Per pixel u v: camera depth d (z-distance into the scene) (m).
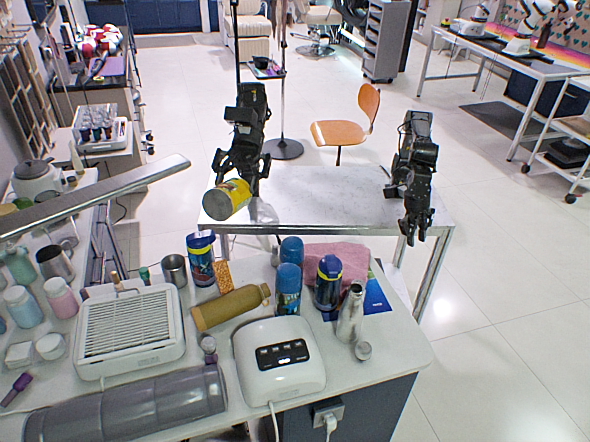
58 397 0.941
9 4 1.907
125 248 2.448
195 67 5.090
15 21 2.059
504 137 3.804
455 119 4.092
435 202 1.624
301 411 1.065
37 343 1.004
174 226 2.626
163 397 0.875
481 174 3.261
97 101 2.438
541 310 2.171
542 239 2.640
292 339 0.973
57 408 0.859
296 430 1.129
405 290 2.067
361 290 0.993
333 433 1.222
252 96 0.935
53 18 2.845
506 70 5.134
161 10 6.040
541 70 3.036
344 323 1.028
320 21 5.314
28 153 1.925
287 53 5.680
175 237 2.542
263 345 0.958
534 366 1.902
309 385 0.937
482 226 2.728
